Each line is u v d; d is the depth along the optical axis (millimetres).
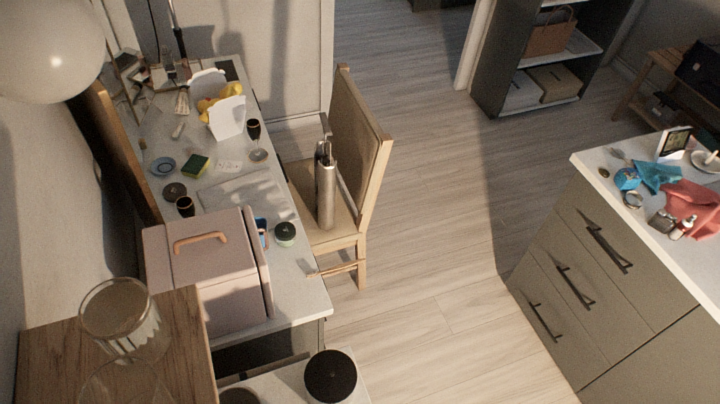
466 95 3065
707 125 2766
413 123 2848
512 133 2846
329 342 1918
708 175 1424
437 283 2131
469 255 2243
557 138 2842
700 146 1511
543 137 2840
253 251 984
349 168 1635
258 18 2164
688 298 1212
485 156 2699
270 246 1299
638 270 1343
